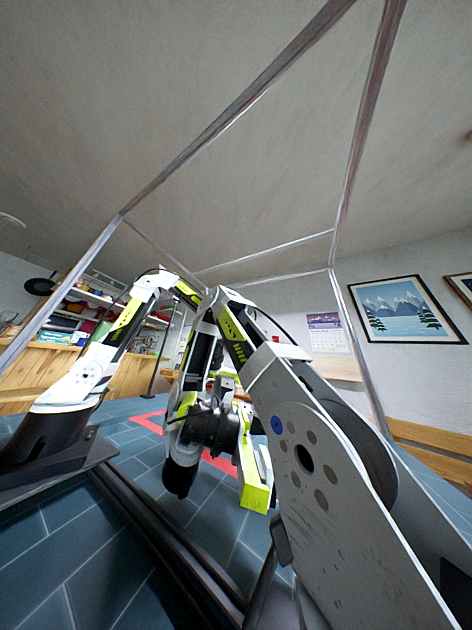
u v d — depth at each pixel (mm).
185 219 1407
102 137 947
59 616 128
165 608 133
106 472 235
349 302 1417
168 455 228
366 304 1334
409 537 83
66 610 130
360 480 64
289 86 716
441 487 340
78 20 651
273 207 1223
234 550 173
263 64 675
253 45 643
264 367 127
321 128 820
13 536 173
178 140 917
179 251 1823
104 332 1667
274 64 366
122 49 686
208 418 236
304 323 1538
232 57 669
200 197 1209
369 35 614
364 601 56
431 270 1230
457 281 1124
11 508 199
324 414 85
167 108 811
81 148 1010
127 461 291
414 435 896
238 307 286
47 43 705
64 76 770
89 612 130
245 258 1028
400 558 53
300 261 1771
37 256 2260
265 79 387
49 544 166
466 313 1040
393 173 966
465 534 242
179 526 171
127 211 759
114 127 900
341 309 842
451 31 609
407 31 608
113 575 148
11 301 2248
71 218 1542
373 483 67
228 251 1738
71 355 1537
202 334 355
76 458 231
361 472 65
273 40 631
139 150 981
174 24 627
